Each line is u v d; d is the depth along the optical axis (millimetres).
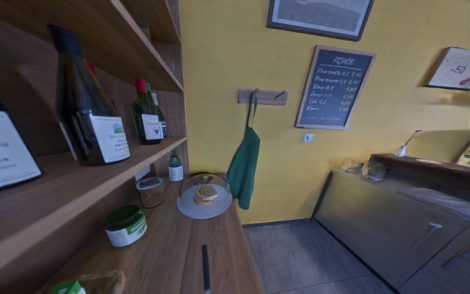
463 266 525
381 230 774
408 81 873
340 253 979
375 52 767
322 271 853
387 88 870
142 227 384
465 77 895
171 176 733
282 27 637
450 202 623
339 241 1065
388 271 743
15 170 144
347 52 725
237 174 899
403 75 851
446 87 910
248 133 749
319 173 1080
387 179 891
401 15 711
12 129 144
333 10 647
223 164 908
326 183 1117
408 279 676
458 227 536
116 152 232
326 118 875
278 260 914
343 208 993
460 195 700
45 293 233
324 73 758
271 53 688
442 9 730
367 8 664
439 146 1173
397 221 709
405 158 932
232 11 599
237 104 764
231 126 810
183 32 602
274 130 865
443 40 800
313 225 1248
